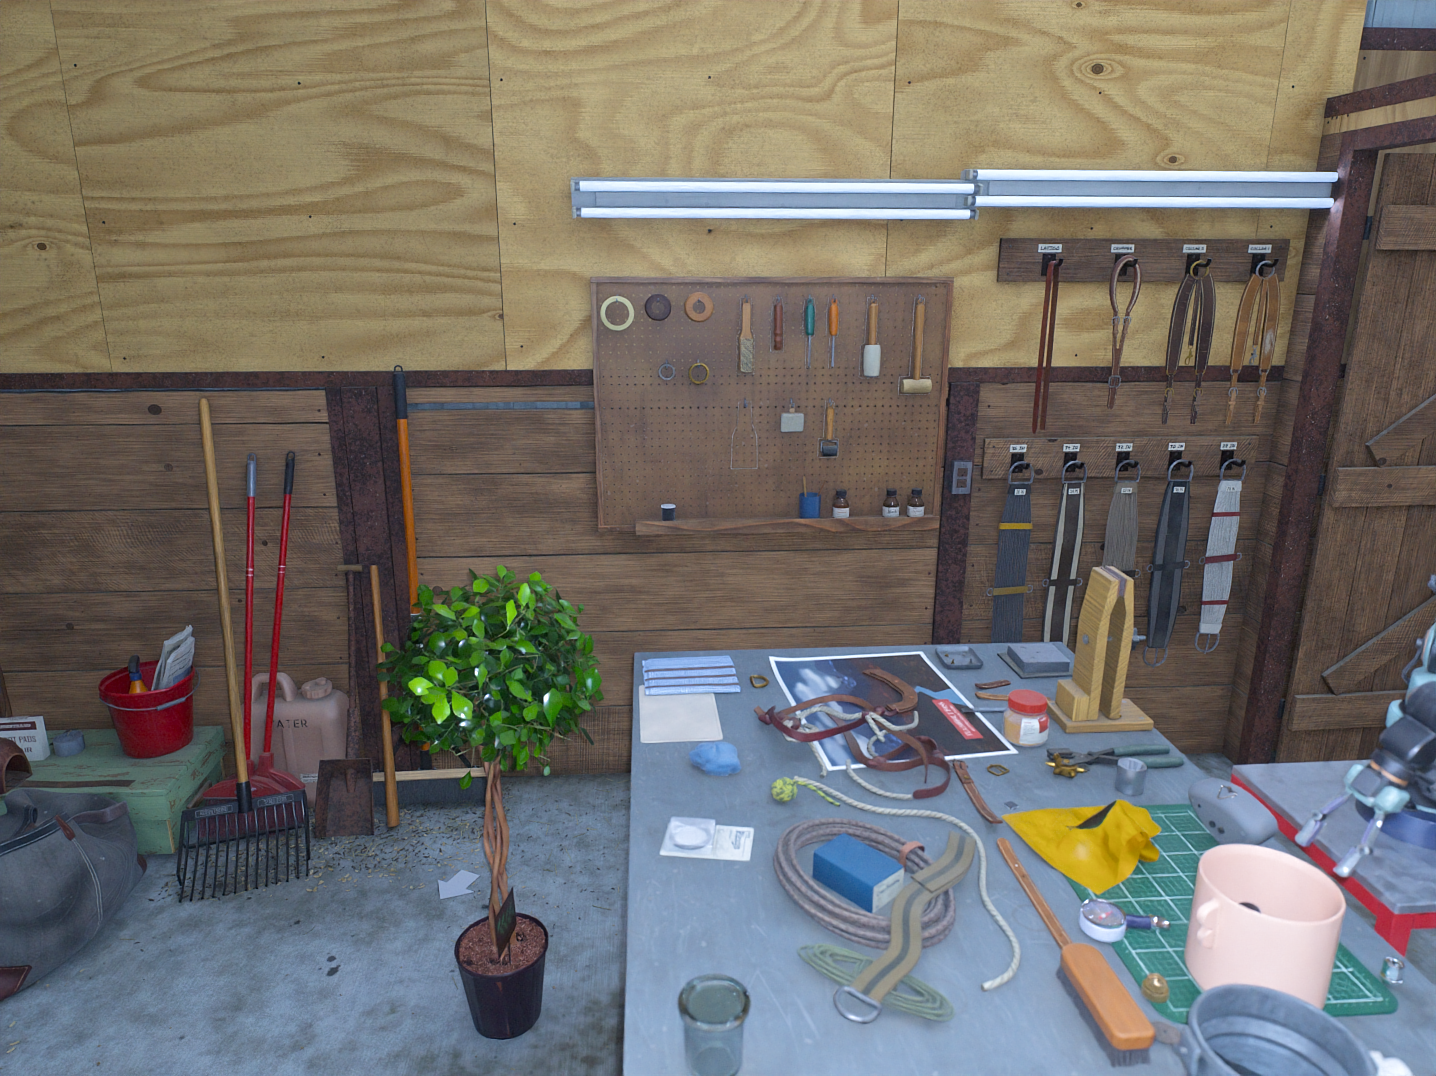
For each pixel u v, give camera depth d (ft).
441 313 9.861
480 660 6.433
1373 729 11.300
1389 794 3.463
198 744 10.409
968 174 9.503
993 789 5.279
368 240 9.621
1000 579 10.832
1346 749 11.338
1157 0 9.506
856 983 3.686
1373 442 10.216
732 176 9.689
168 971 8.255
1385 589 10.799
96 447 9.994
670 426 10.233
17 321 9.610
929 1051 3.534
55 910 8.005
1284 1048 3.234
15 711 10.719
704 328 9.977
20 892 7.748
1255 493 11.014
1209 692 11.677
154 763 10.009
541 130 9.452
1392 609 10.880
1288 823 5.032
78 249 9.466
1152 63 9.664
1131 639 5.788
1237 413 10.733
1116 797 5.202
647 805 5.120
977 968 3.948
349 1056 7.378
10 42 8.941
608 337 9.936
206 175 9.359
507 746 6.856
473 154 9.470
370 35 9.123
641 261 9.854
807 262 9.969
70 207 9.358
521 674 6.345
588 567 10.712
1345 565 10.663
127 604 10.476
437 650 6.440
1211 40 9.642
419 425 10.158
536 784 11.196
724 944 4.084
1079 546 10.794
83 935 8.243
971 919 4.240
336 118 9.299
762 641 11.104
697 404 10.188
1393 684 11.157
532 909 9.047
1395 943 4.362
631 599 10.851
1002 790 5.269
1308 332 10.212
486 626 6.866
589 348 10.058
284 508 10.124
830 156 9.700
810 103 9.551
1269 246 10.174
